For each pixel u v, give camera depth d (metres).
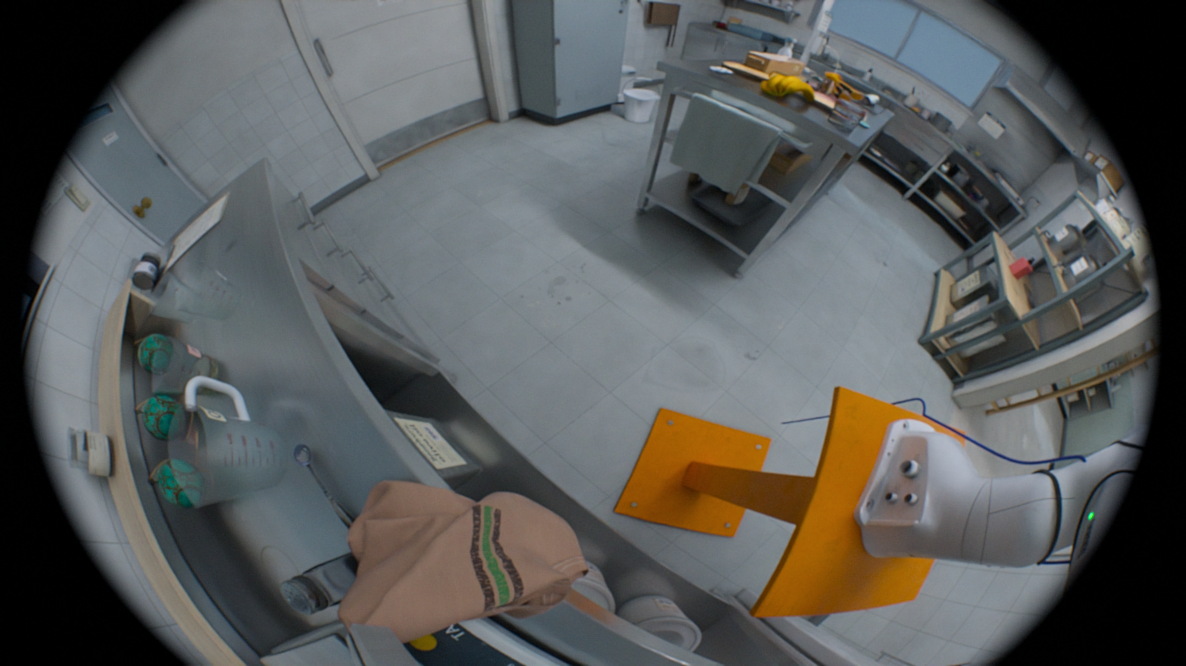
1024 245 0.888
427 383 0.948
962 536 0.114
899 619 0.350
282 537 0.177
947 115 1.119
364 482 0.219
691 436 1.045
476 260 1.346
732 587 0.793
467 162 1.680
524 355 1.167
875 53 1.139
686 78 0.712
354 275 0.755
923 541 0.156
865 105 0.807
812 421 1.080
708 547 0.876
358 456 0.228
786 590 0.216
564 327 1.221
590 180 1.604
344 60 0.856
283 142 0.970
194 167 0.620
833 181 1.550
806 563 0.230
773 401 1.116
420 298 1.257
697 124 0.800
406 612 0.096
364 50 0.876
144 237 0.331
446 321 1.215
